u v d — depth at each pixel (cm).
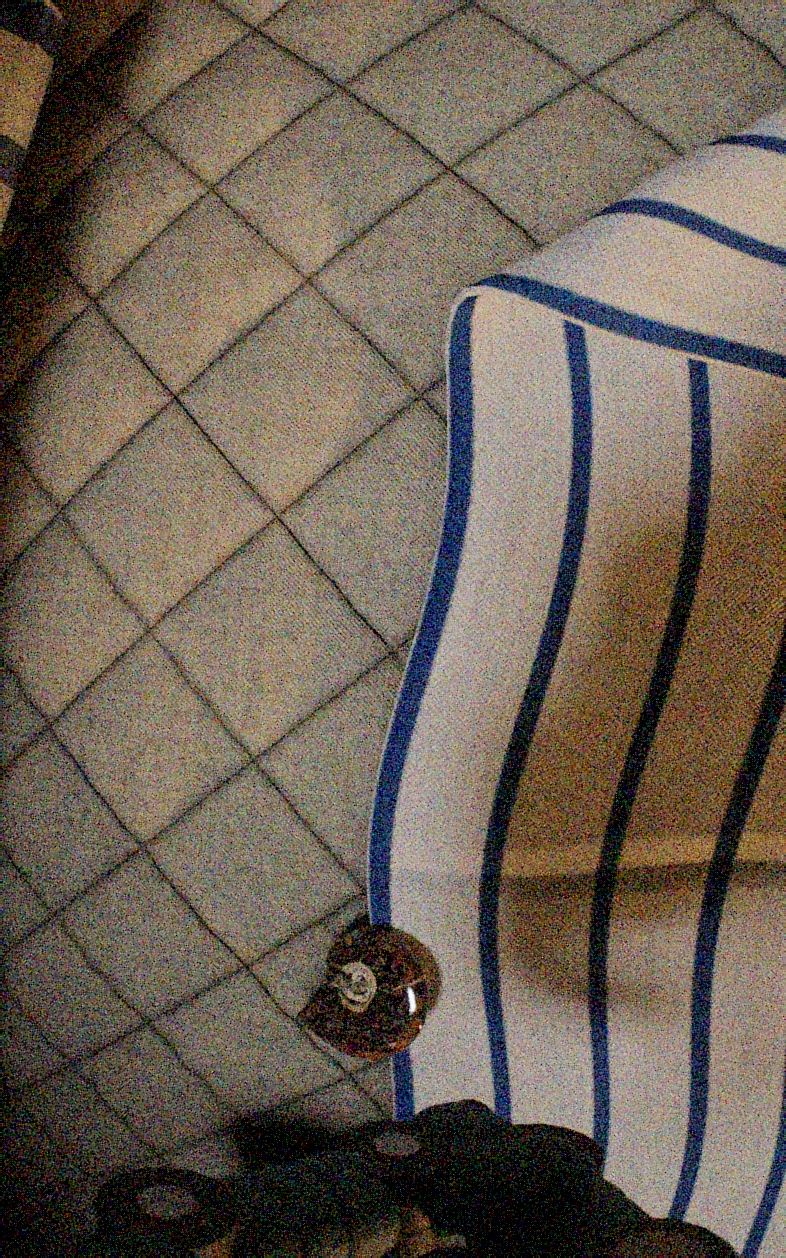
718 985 18.9
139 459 21.1
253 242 19.9
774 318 16.6
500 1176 9.0
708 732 18.4
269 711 21.2
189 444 20.8
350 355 19.8
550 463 18.3
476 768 19.5
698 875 18.8
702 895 18.8
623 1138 19.9
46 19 16.9
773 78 16.5
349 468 20.1
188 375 20.8
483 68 17.9
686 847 18.8
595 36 17.2
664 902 19.0
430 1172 8.7
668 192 15.7
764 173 15.5
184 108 19.8
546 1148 9.4
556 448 18.3
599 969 19.5
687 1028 19.2
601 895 19.3
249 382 20.2
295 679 20.8
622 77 17.3
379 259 19.2
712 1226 19.7
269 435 20.2
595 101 17.6
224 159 19.8
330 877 21.3
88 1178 25.3
